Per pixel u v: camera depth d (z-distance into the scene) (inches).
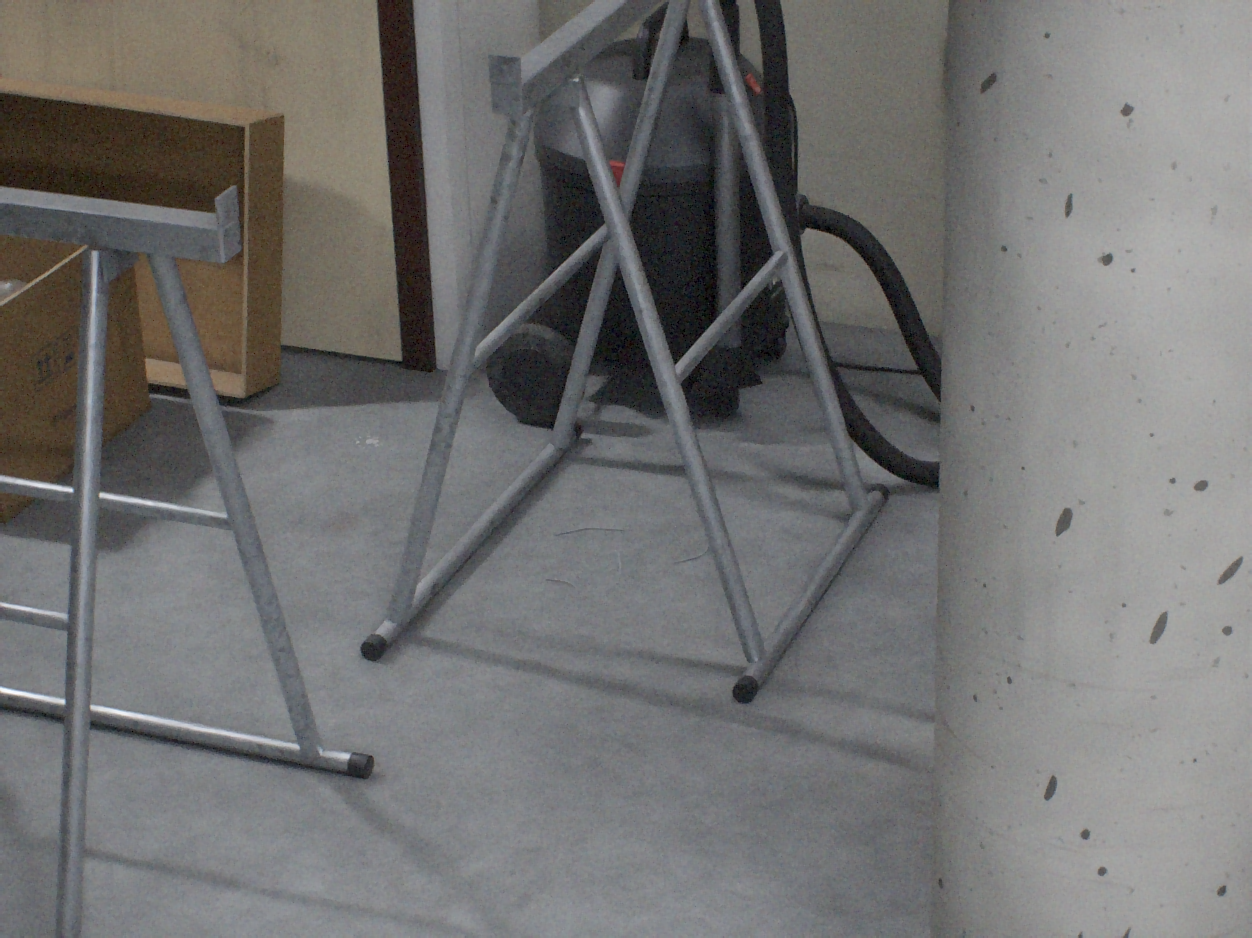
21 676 136.95
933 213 165.06
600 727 131.42
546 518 149.58
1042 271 89.46
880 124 163.90
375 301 165.27
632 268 127.79
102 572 145.82
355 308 165.98
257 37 160.62
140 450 158.02
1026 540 93.79
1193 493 91.19
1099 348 89.51
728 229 151.87
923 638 137.62
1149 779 95.89
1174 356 89.09
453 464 155.39
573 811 125.41
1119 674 94.29
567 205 155.31
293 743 129.16
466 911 119.10
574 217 155.15
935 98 162.01
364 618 140.90
